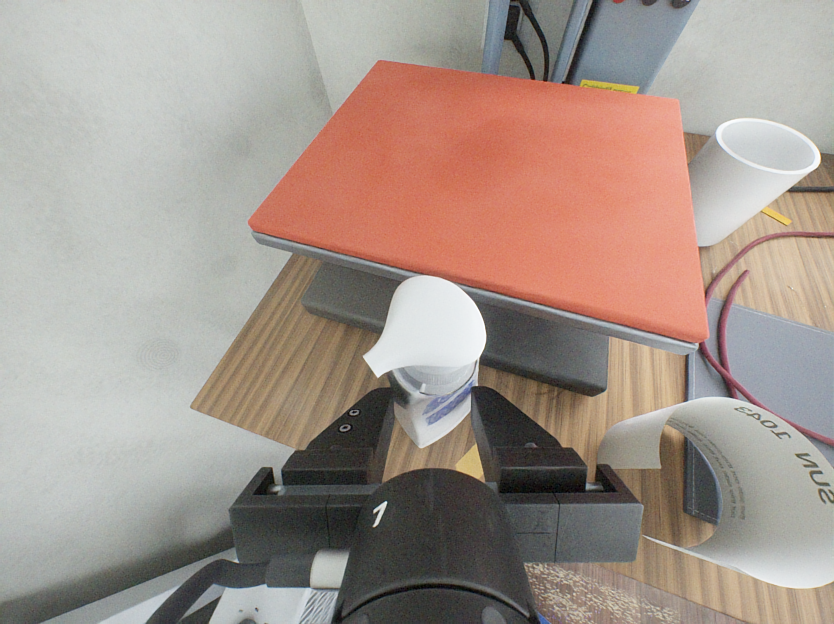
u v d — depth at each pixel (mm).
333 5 457
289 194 218
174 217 371
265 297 315
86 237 297
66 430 323
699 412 205
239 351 287
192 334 438
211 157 396
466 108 266
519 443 139
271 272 564
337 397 264
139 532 441
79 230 290
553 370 241
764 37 353
